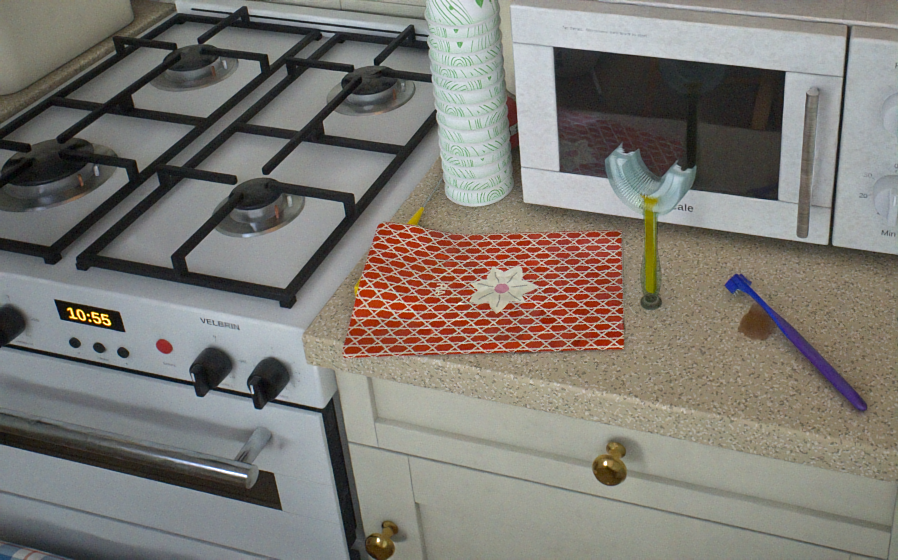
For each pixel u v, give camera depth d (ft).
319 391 3.274
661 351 3.020
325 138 4.073
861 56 3.055
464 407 3.283
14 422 3.424
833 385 2.870
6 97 4.439
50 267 3.455
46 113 4.375
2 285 3.458
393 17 4.939
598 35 3.244
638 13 3.209
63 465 3.803
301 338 3.106
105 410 3.583
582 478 3.245
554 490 3.304
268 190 3.699
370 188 3.757
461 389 3.015
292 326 3.183
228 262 3.465
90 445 3.347
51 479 3.865
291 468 3.451
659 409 2.839
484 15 3.394
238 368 3.326
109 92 4.533
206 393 3.248
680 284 3.287
